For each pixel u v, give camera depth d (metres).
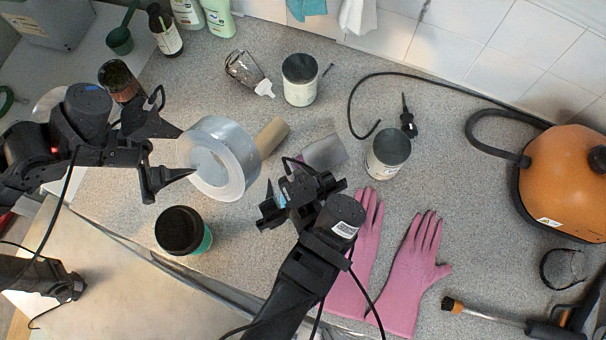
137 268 0.779
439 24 0.698
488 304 0.672
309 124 0.800
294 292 0.451
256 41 0.875
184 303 0.756
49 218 0.813
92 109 0.395
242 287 0.687
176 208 0.603
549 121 0.810
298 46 0.869
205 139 0.518
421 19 0.705
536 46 0.634
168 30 0.768
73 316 0.736
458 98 0.826
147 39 0.942
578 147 0.589
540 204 0.637
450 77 0.836
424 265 0.680
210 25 0.850
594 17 0.200
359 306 0.665
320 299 0.451
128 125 0.439
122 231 0.719
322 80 0.838
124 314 0.743
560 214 0.609
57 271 0.655
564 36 0.578
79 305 0.745
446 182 0.758
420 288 0.675
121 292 0.760
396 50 0.826
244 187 0.541
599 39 0.540
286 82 0.736
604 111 0.691
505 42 0.663
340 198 0.529
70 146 0.411
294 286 0.458
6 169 0.355
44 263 0.624
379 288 0.687
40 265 0.605
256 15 0.887
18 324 1.431
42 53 0.938
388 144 0.753
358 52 0.865
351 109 0.813
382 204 0.734
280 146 0.783
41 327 0.722
